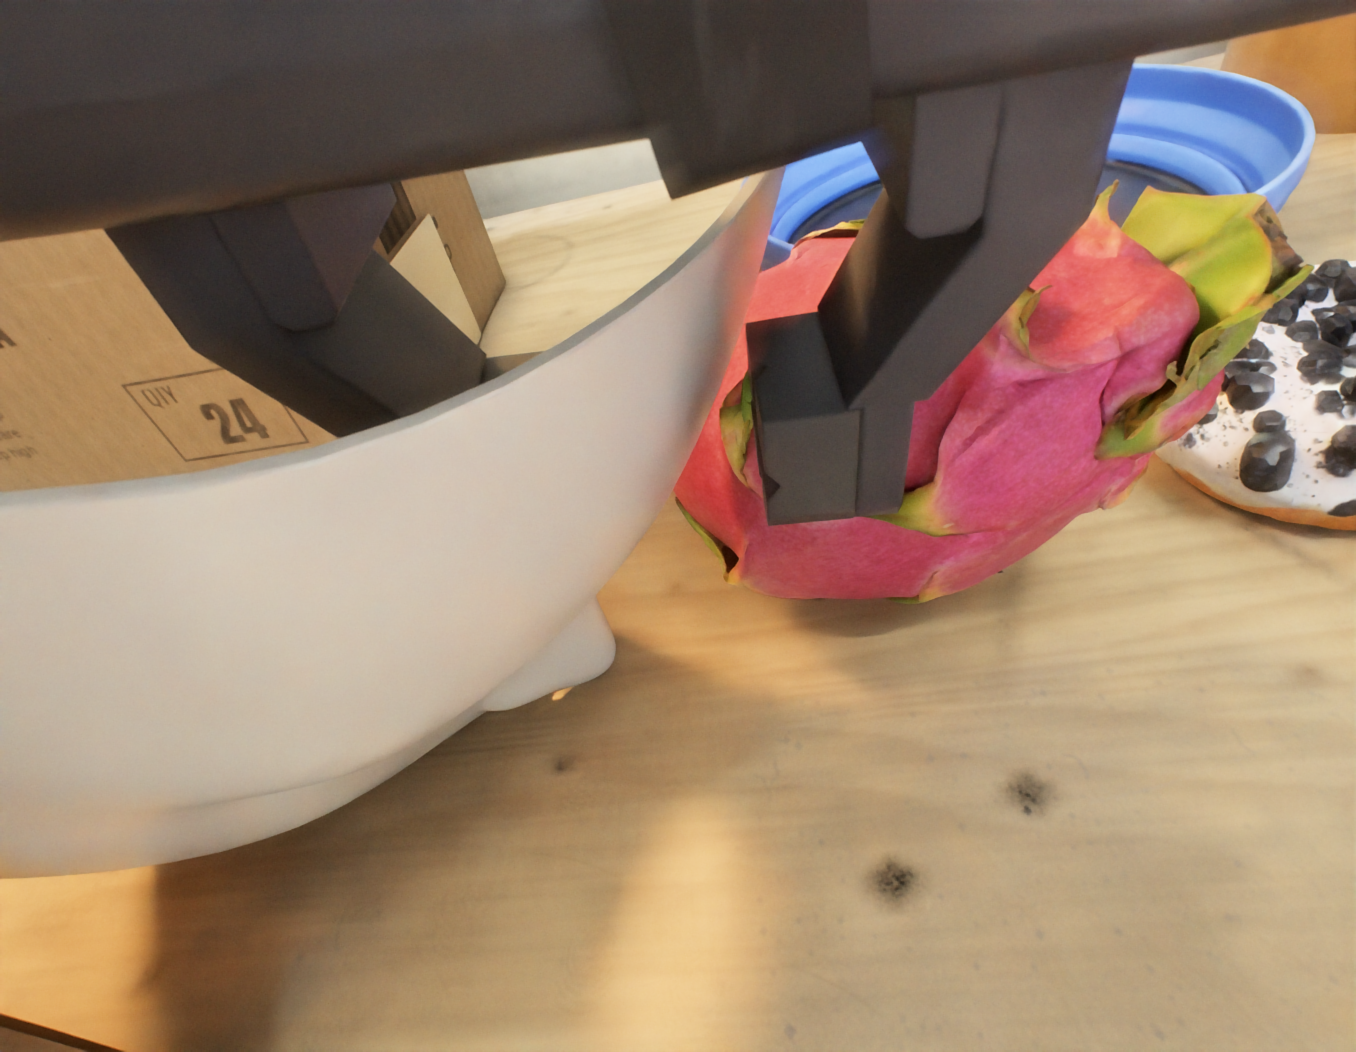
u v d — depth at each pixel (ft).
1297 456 0.496
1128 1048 0.351
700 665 0.563
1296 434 0.494
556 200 1.450
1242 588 0.512
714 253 0.229
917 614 0.554
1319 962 0.361
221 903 0.503
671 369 0.238
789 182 1.062
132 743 0.235
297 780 0.285
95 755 0.237
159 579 0.173
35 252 0.624
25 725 0.215
